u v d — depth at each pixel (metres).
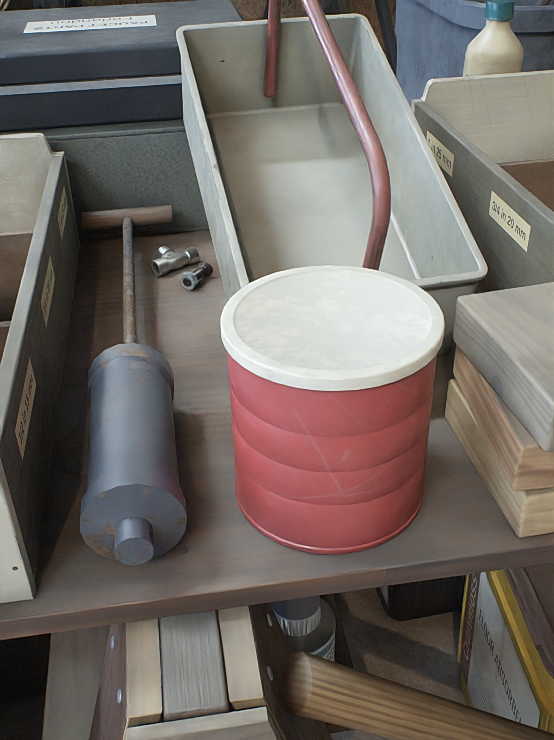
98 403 0.594
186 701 0.476
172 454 0.561
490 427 0.564
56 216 0.775
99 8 1.039
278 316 0.521
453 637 1.194
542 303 0.583
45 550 0.552
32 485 0.545
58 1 2.424
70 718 0.769
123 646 0.527
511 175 0.827
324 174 0.860
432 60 1.512
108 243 0.950
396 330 0.504
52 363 0.671
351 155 0.880
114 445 0.542
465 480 0.600
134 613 0.519
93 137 0.893
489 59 0.991
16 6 3.706
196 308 0.819
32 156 0.866
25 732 1.086
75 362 0.743
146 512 0.513
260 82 0.883
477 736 0.583
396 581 0.541
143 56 0.874
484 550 0.543
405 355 0.478
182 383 0.711
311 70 0.885
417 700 0.569
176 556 0.545
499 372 0.547
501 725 0.606
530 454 0.515
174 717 0.470
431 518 0.568
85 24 0.956
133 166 0.917
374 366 0.469
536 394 0.503
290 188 0.845
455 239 0.690
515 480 0.527
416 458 0.533
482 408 0.578
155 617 0.524
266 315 0.523
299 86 0.898
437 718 0.569
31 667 1.105
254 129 0.895
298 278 0.563
